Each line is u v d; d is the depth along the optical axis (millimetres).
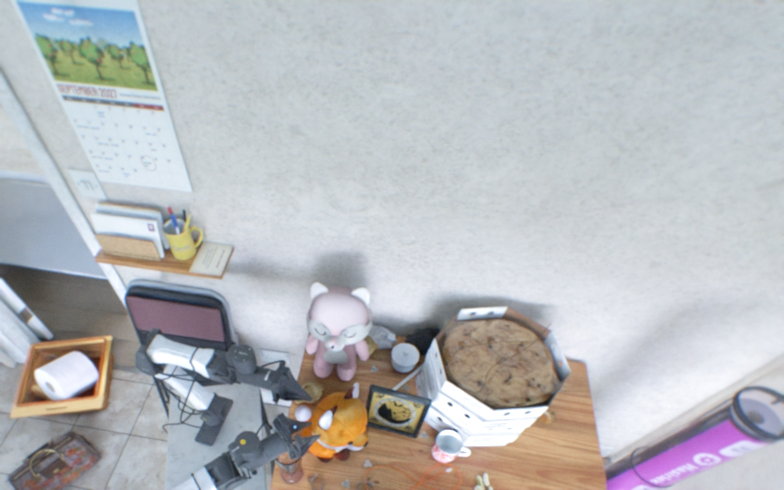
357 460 1315
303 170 1082
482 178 1019
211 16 833
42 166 1198
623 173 952
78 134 1096
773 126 828
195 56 899
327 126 977
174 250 1272
